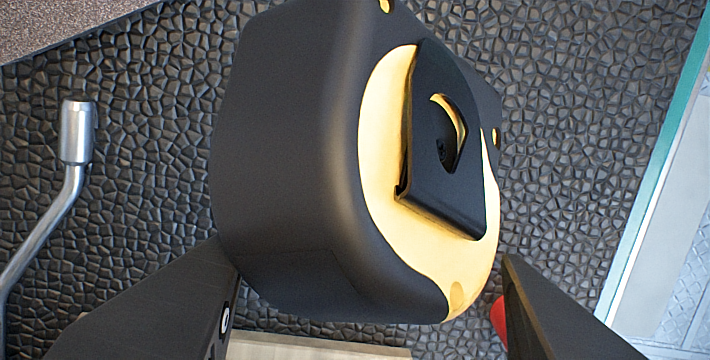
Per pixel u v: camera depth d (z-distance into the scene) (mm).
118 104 326
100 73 320
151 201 344
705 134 1412
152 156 336
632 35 334
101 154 334
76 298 360
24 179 335
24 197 338
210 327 115
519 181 357
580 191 362
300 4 134
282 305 140
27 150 330
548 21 328
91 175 337
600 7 328
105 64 319
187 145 336
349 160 113
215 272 132
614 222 370
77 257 352
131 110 327
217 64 323
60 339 106
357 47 120
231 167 128
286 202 119
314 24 128
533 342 130
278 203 120
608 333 130
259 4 315
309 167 114
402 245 122
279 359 367
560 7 326
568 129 349
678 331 1583
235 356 364
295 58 127
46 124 326
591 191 362
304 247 120
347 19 122
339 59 119
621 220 370
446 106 144
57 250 350
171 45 318
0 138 327
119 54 318
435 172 125
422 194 119
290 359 367
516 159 352
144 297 120
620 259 383
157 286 125
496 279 376
